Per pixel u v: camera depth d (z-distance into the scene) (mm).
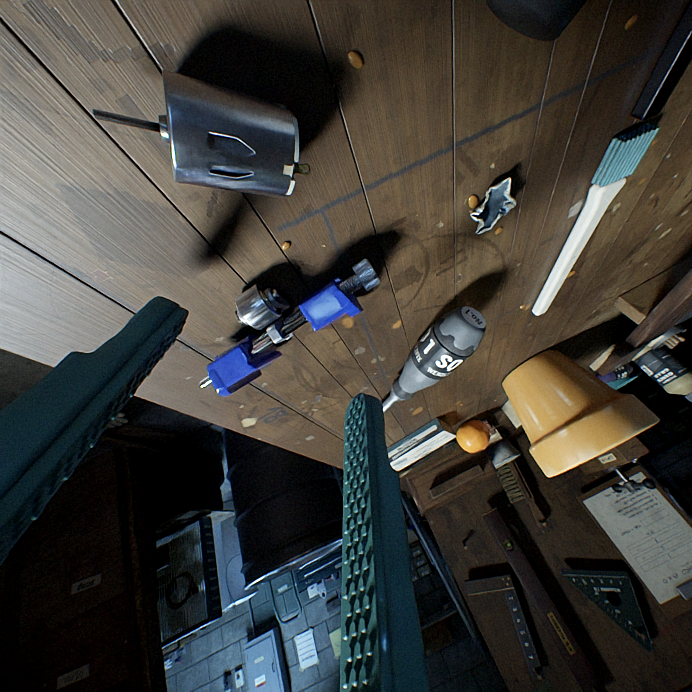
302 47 85
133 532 1396
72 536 1400
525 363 403
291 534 1502
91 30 68
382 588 79
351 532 97
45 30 66
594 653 832
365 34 88
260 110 77
